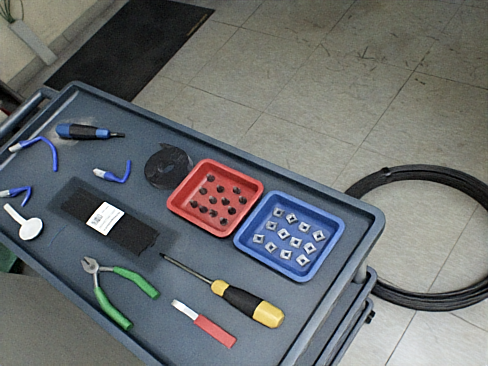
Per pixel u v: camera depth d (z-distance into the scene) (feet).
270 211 1.829
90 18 7.780
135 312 1.768
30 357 1.960
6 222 2.220
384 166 4.757
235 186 1.887
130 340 1.637
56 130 2.341
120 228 1.992
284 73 5.899
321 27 6.183
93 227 2.014
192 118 5.911
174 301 1.721
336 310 2.552
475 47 5.280
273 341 1.566
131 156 2.232
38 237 2.112
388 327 3.898
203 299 1.721
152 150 2.215
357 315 3.536
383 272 4.163
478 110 4.814
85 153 2.333
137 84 6.567
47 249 2.058
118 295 1.830
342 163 4.917
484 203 4.162
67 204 2.158
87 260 1.926
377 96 5.282
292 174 1.834
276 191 1.789
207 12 7.050
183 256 1.846
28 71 7.316
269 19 6.577
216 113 5.841
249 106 5.750
